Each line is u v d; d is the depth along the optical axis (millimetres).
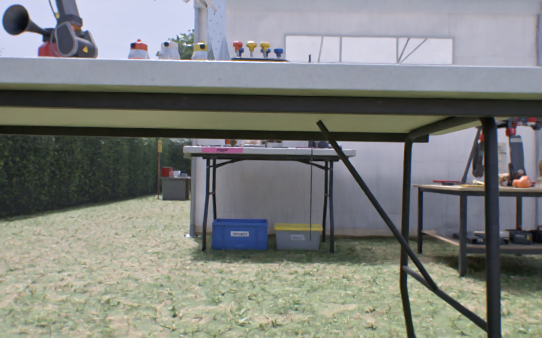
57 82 714
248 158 3291
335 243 3482
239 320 1604
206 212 3061
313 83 716
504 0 3742
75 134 1391
